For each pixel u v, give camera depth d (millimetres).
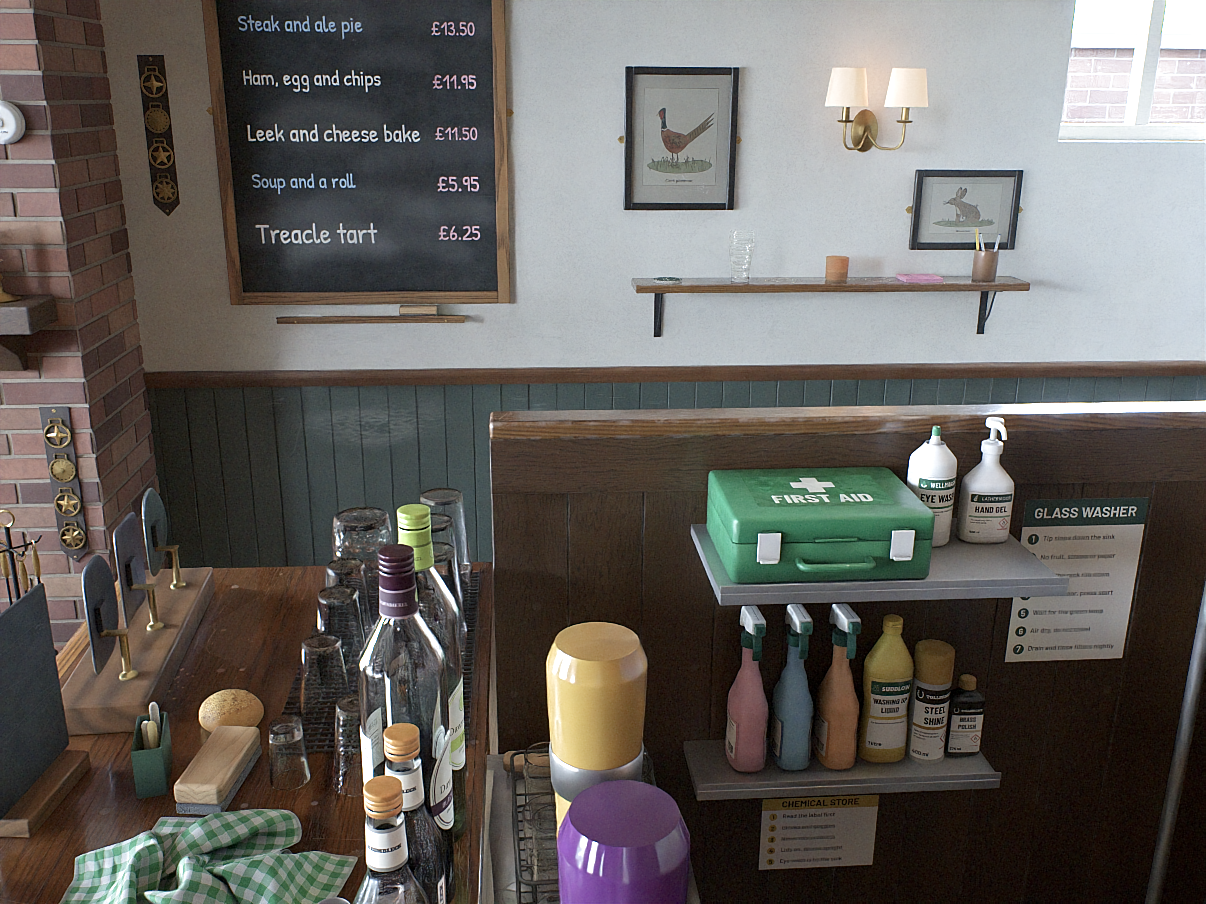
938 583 1576
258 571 1789
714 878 2029
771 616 1874
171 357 3679
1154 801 2053
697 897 1719
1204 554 1902
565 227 3649
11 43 2905
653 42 3495
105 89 3374
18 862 1112
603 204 3636
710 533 1742
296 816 1158
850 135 3630
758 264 3736
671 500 1796
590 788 313
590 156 3586
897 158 3664
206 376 3687
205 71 3420
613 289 3724
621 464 1758
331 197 3555
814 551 1577
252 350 3693
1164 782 2041
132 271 3585
